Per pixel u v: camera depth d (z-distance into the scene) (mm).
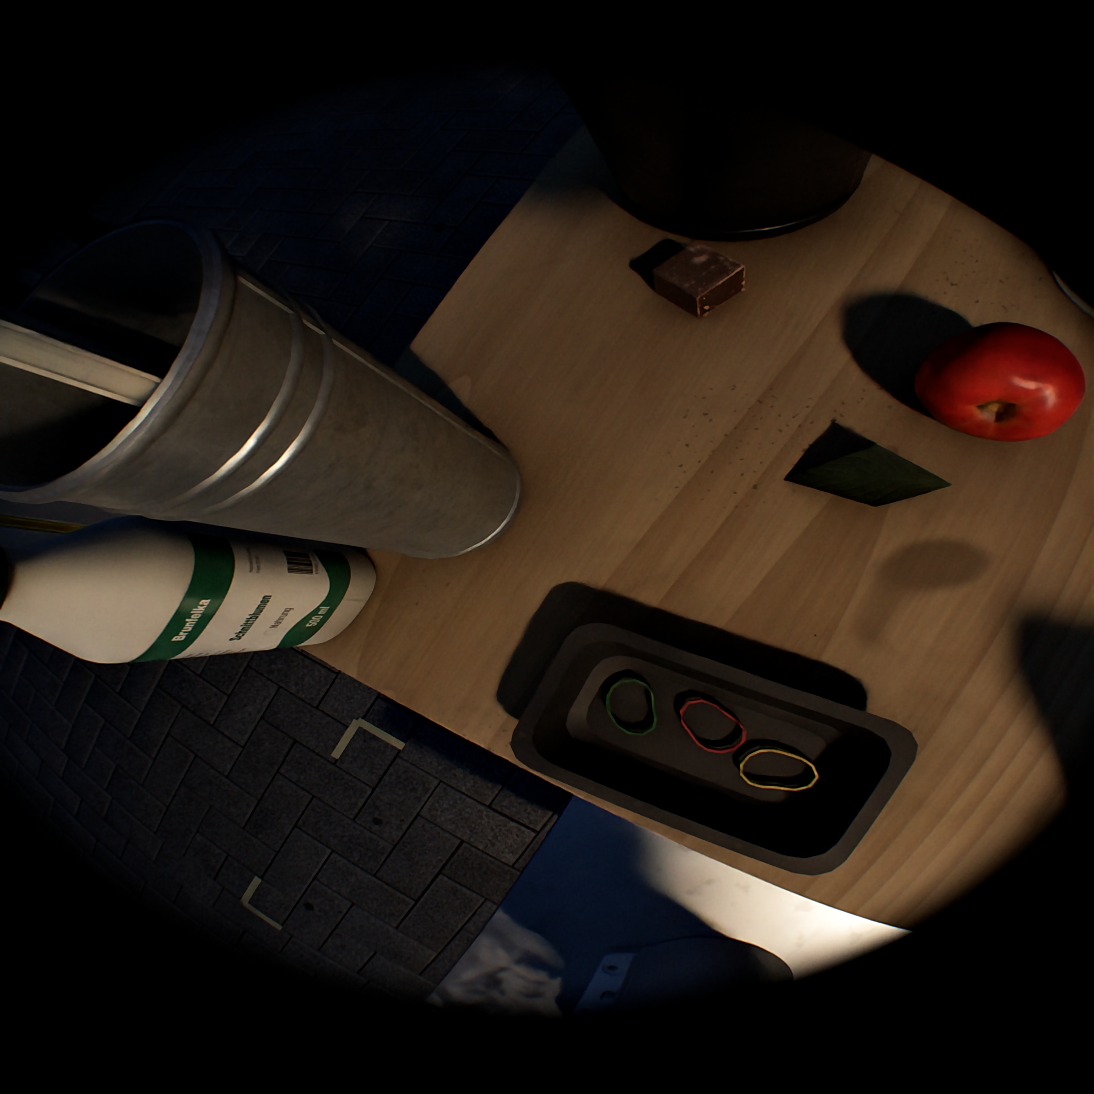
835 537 241
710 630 249
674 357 278
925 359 211
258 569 218
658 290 281
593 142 320
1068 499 214
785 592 243
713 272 255
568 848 421
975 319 238
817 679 232
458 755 1027
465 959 423
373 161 1415
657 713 247
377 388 159
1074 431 217
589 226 307
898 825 210
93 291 136
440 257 1263
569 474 282
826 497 245
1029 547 216
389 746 1070
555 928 409
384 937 996
